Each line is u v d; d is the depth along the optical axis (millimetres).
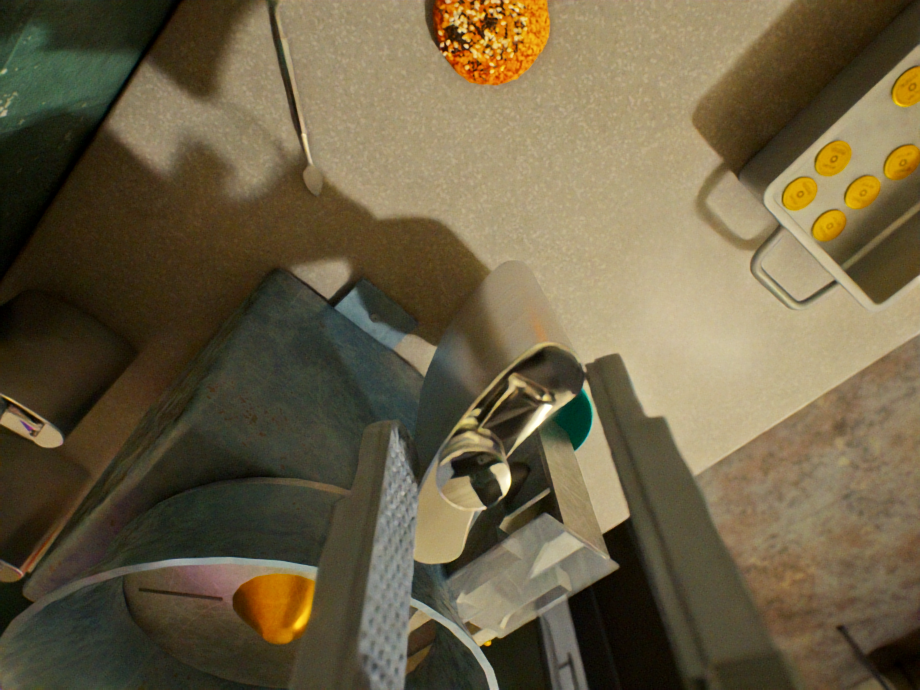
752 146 394
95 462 526
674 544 110
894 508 1898
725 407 517
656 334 473
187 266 427
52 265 423
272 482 276
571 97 374
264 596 304
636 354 483
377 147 386
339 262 429
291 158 388
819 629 2265
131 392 486
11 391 358
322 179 393
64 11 248
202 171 391
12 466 485
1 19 215
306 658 120
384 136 383
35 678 266
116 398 488
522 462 331
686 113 381
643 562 1105
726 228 426
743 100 378
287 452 295
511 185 403
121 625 309
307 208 407
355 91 367
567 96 373
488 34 338
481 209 411
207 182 395
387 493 156
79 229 409
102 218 406
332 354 393
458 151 389
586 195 409
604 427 143
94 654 291
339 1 341
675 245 431
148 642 330
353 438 346
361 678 115
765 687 84
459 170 396
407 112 375
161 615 321
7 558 437
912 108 381
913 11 342
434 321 459
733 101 378
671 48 360
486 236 422
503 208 412
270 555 216
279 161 389
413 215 412
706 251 435
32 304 419
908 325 477
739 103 379
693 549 107
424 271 436
